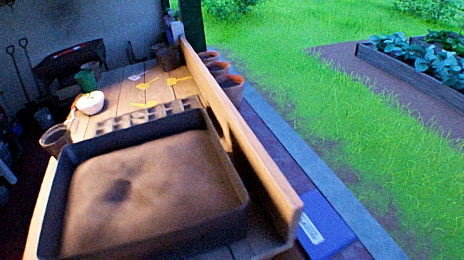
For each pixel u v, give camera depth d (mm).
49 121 2221
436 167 1451
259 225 389
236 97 722
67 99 2300
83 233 278
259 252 347
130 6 2411
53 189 327
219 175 397
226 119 512
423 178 1373
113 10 2351
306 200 448
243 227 337
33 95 2401
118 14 2402
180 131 513
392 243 1063
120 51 2656
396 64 2722
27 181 1551
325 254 349
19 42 1981
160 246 282
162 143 450
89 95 730
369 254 343
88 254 237
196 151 434
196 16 1025
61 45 2280
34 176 1605
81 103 713
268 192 363
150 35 2709
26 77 2246
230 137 525
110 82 952
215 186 368
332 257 351
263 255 346
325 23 4687
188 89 828
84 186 355
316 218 411
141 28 2613
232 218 302
